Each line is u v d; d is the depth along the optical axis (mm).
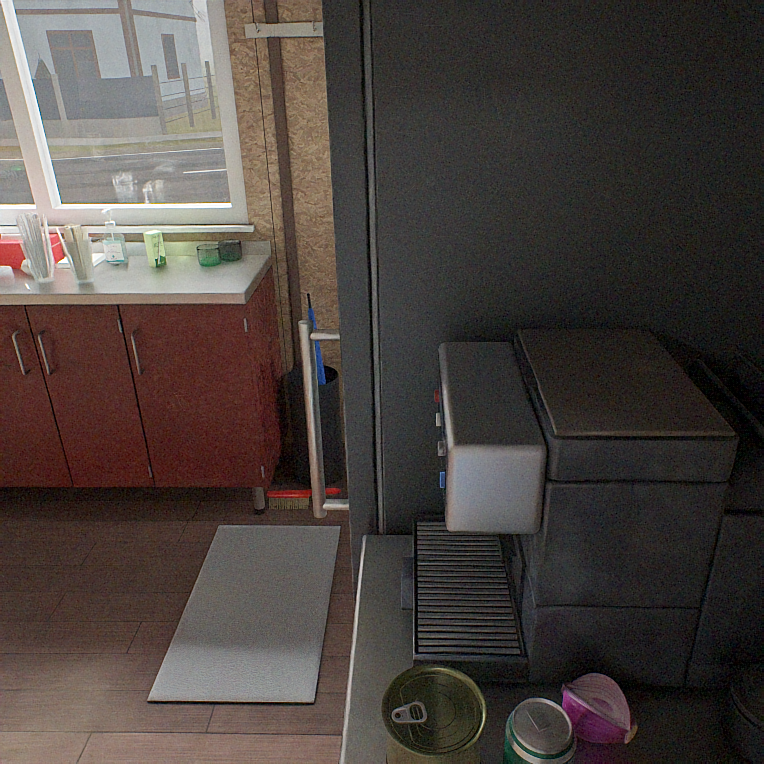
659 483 685
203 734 1768
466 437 692
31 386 2330
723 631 765
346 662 1959
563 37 786
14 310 2208
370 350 973
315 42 2237
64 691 1899
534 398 757
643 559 726
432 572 940
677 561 725
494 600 924
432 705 713
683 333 938
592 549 723
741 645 773
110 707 1848
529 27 783
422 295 929
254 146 2388
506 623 855
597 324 937
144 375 2294
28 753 1738
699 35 780
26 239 2195
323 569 2298
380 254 906
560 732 644
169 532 2507
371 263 925
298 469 2748
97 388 2323
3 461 2472
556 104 817
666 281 907
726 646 775
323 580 2251
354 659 864
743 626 761
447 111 825
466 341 956
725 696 808
